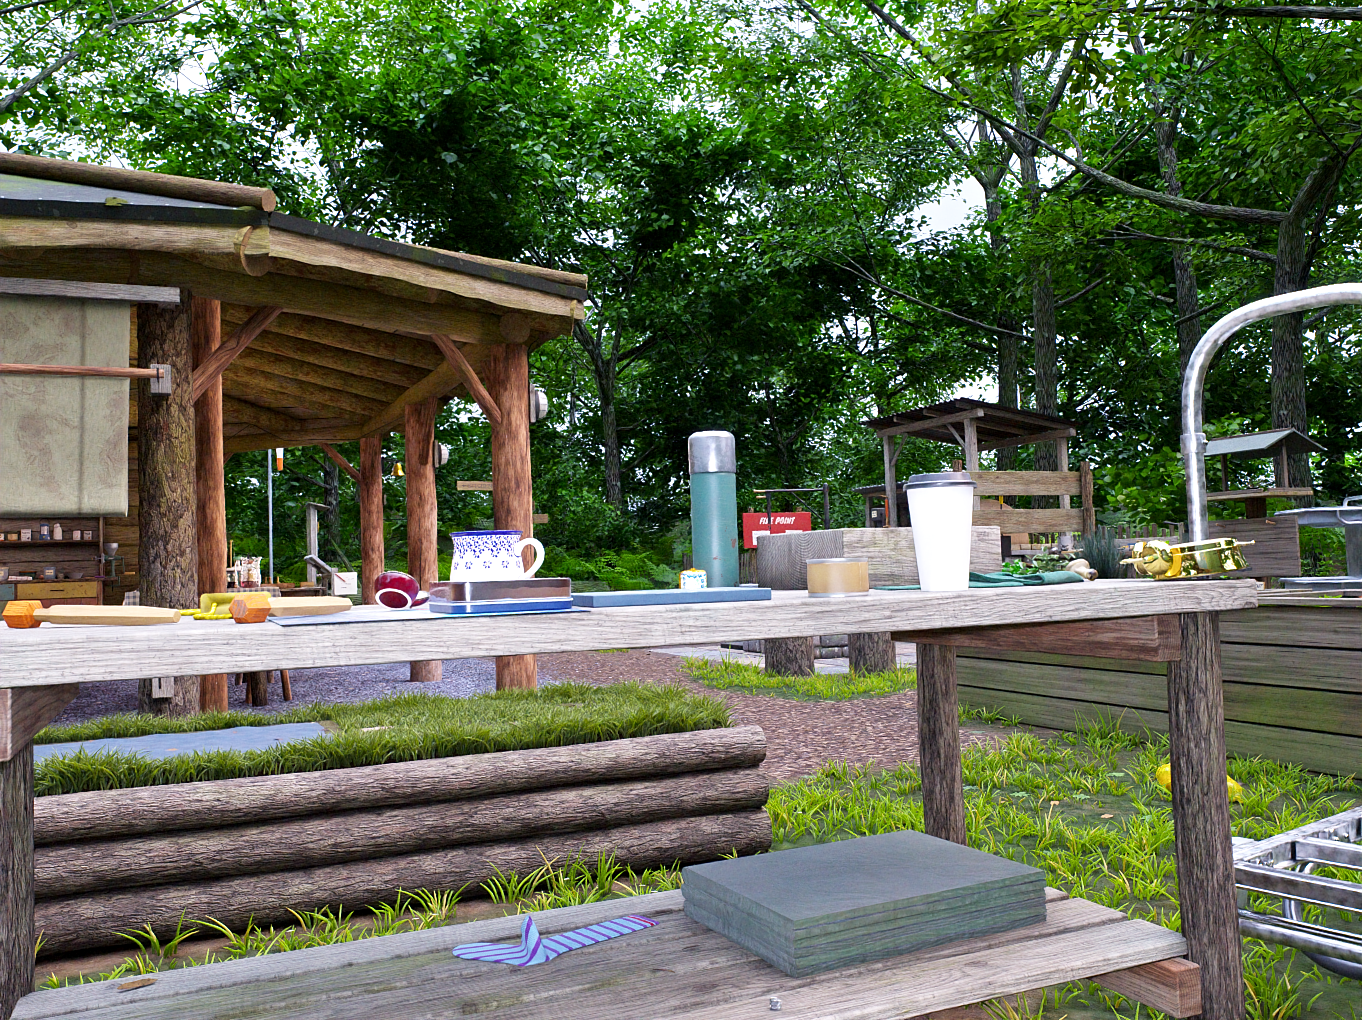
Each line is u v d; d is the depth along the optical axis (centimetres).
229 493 3308.1
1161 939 150.1
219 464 575.5
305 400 1046.0
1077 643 160.8
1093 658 480.8
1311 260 1503.7
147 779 248.4
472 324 588.7
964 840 201.4
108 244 426.9
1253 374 2822.8
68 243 421.0
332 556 2138.7
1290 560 628.3
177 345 455.4
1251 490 637.8
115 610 116.9
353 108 1953.8
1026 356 3331.7
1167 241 1799.2
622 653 1056.2
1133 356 3012.5
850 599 125.1
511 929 163.6
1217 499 659.3
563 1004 134.5
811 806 353.1
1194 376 194.5
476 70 2071.5
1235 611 415.0
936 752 201.5
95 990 144.7
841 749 468.2
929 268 2802.2
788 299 2521.3
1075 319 2858.6
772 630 120.8
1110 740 458.0
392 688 794.9
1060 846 299.6
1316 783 368.4
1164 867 276.9
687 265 2874.7
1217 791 148.5
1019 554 1046.0
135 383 1001.5
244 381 948.6
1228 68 1882.1
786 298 2521.7
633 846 283.3
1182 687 150.4
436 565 852.0
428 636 106.2
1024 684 520.7
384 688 796.0
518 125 1993.6
